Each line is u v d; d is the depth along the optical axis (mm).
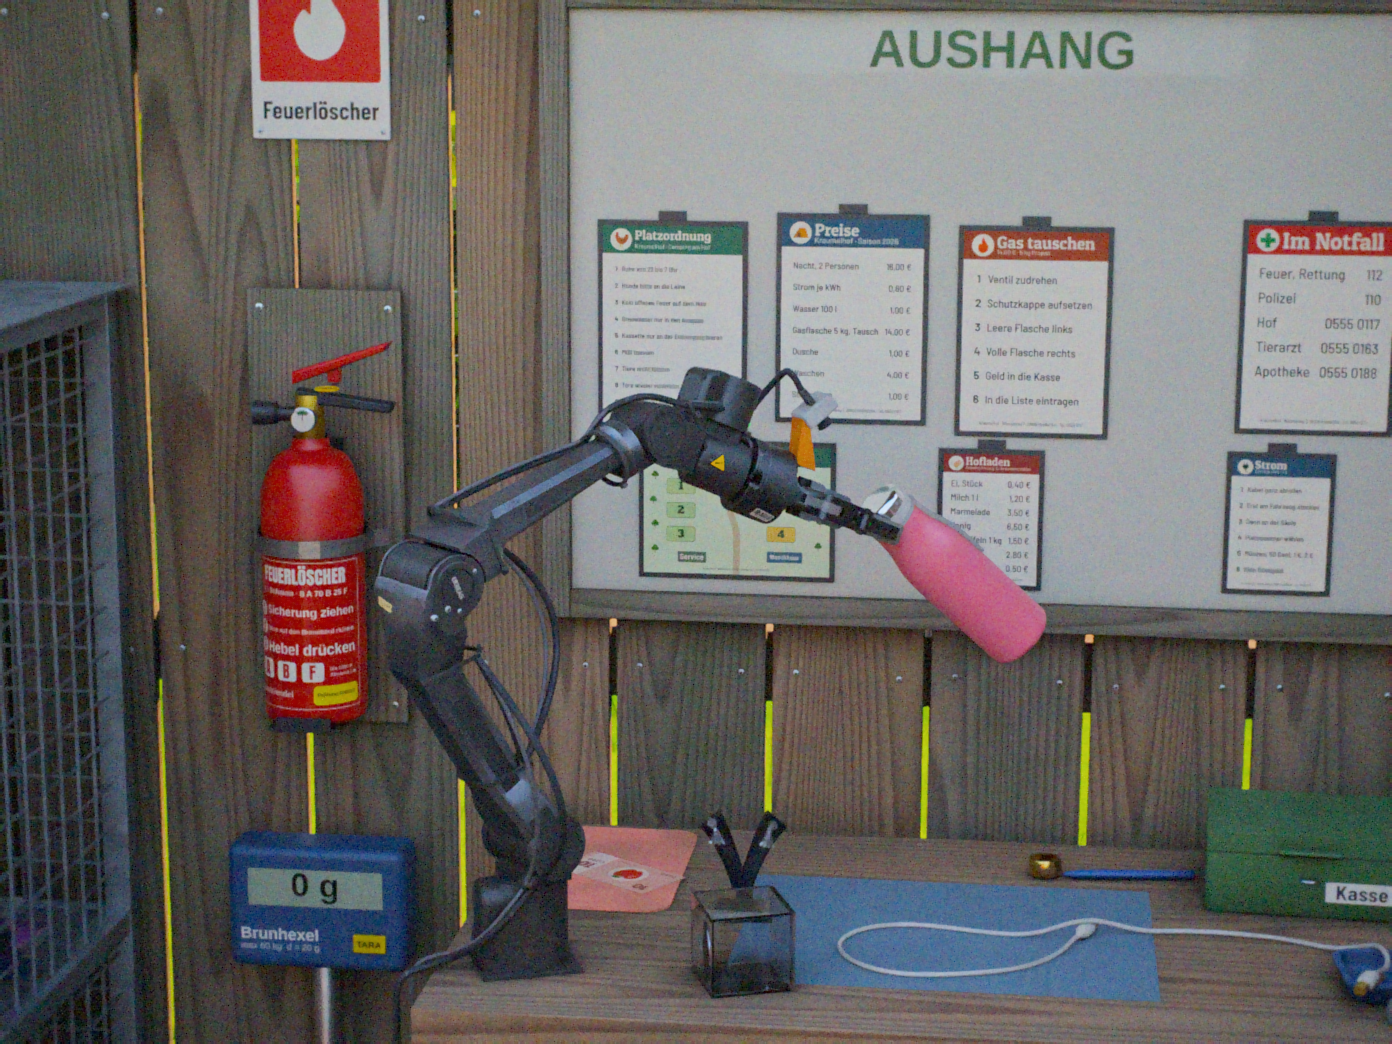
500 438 2947
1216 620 2861
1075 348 2832
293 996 3109
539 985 2510
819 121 2821
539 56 2832
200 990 3122
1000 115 2796
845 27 2798
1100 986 2514
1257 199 2781
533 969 2536
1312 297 2791
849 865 2850
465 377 2939
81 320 2855
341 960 2980
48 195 2956
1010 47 2781
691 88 2830
